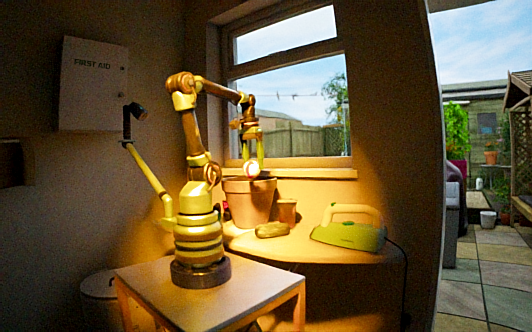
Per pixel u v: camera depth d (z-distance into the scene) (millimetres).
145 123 1632
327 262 840
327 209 952
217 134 1784
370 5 1061
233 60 1773
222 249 770
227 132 1796
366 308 1117
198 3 1762
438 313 1679
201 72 1746
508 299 1683
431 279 947
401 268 1026
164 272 801
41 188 1158
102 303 1035
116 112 1340
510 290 1790
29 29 1088
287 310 1387
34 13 1099
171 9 1761
